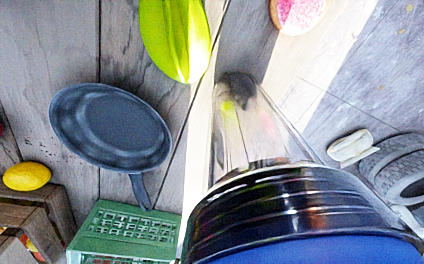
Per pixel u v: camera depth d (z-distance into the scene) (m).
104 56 0.245
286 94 1.129
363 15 0.875
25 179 0.332
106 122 0.308
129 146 0.348
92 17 0.217
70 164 0.376
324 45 0.954
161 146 0.340
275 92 0.295
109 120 0.306
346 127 1.333
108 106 0.289
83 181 0.414
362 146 1.338
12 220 0.330
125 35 0.231
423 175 1.171
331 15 0.230
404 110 1.262
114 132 0.323
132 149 0.353
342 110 1.232
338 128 1.335
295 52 0.256
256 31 0.236
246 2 0.216
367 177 1.528
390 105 1.228
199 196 0.481
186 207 0.514
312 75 1.058
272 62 0.264
